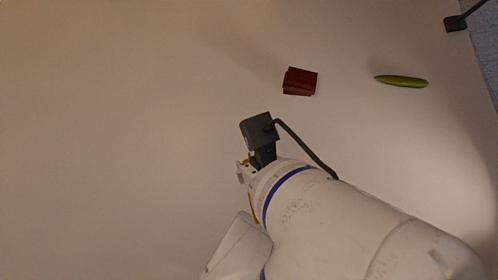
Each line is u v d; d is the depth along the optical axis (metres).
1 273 0.616
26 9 0.813
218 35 0.796
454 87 0.743
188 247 0.625
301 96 0.738
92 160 0.686
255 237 0.351
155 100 0.735
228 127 0.712
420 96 0.736
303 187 0.180
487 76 1.587
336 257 0.123
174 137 0.704
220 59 0.772
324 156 0.688
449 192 0.662
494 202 0.657
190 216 0.645
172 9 0.822
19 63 0.764
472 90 0.739
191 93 0.741
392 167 0.680
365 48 0.781
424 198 0.658
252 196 0.242
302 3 0.828
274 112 0.724
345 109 0.726
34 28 0.796
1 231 0.640
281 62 0.769
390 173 0.675
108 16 0.813
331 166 0.681
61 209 0.652
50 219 0.646
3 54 0.771
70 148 0.695
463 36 0.787
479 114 0.720
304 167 0.213
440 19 0.804
